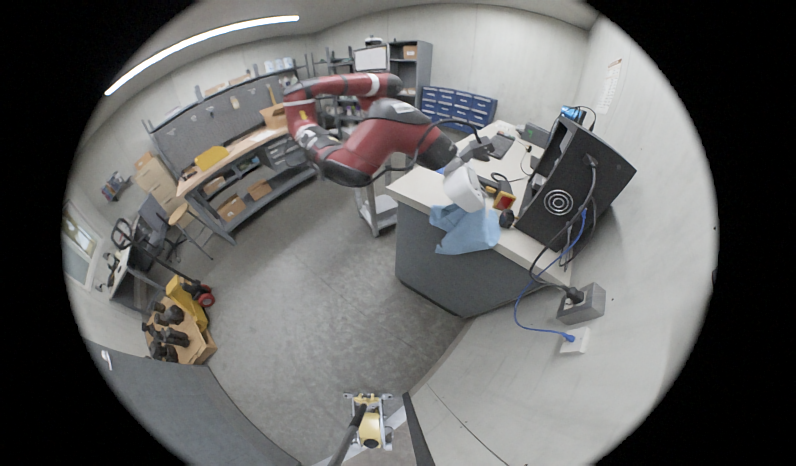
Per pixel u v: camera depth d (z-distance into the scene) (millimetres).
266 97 1242
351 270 1403
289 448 398
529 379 241
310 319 1147
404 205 619
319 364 941
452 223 484
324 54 1878
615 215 252
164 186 1171
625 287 146
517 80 1060
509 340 478
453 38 974
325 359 968
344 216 1758
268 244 1553
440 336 1078
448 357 861
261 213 1824
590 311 197
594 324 184
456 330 1097
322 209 1826
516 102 1289
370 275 1377
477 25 671
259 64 1390
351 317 1171
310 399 756
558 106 983
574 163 231
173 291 731
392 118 244
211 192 2016
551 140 419
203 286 1087
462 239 487
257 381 774
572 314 239
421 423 387
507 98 1319
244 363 848
